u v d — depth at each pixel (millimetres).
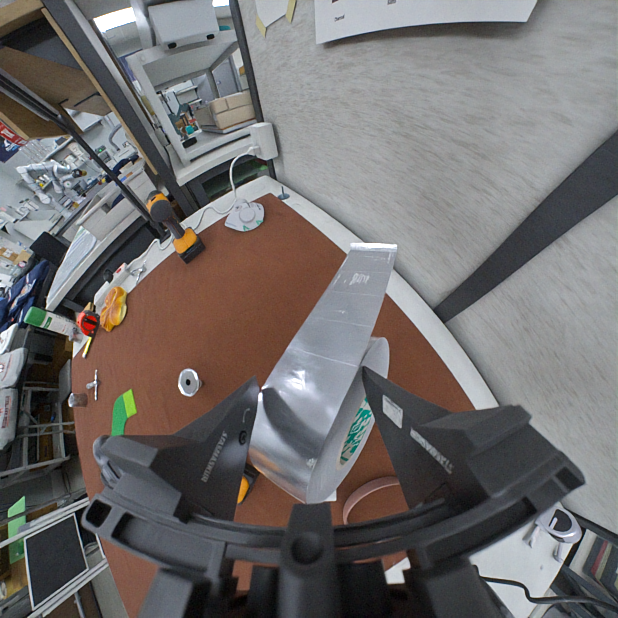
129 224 418
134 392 310
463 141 111
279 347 334
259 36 136
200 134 640
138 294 422
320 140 294
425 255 295
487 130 83
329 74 148
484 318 233
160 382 319
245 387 92
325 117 233
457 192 165
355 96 160
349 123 212
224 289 391
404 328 328
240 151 487
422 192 215
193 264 433
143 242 561
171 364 334
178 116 879
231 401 78
